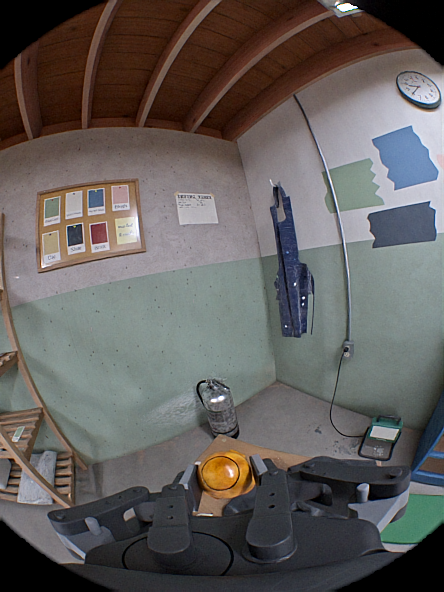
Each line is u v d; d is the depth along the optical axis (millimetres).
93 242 816
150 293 1007
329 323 1065
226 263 1276
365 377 877
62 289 742
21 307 603
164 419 1038
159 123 1078
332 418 968
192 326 1150
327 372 1121
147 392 988
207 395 973
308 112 739
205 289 1194
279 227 1123
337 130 665
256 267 1425
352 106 514
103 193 818
